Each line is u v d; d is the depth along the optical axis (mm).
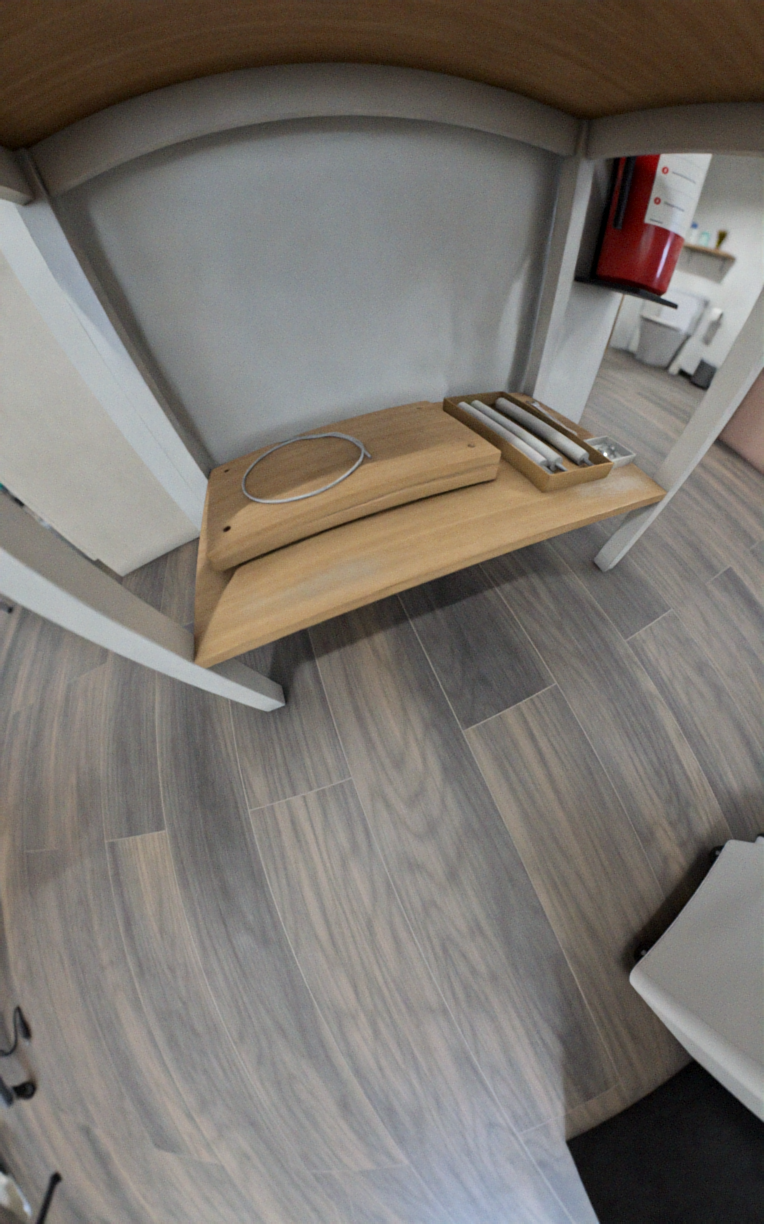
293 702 470
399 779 400
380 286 309
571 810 350
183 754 430
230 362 333
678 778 339
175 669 249
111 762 419
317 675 491
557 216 205
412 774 402
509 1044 174
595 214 206
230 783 405
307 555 311
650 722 394
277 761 422
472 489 348
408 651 501
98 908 269
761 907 121
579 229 209
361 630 529
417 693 464
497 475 362
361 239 237
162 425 318
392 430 363
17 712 477
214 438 428
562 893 291
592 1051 139
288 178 137
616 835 318
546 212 215
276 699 437
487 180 172
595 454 352
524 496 337
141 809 376
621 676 441
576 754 390
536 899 292
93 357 218
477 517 321
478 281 327
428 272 302
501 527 311
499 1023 197
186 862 336
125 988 194
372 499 312
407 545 306
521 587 548
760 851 178
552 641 487
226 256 201
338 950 275
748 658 414
